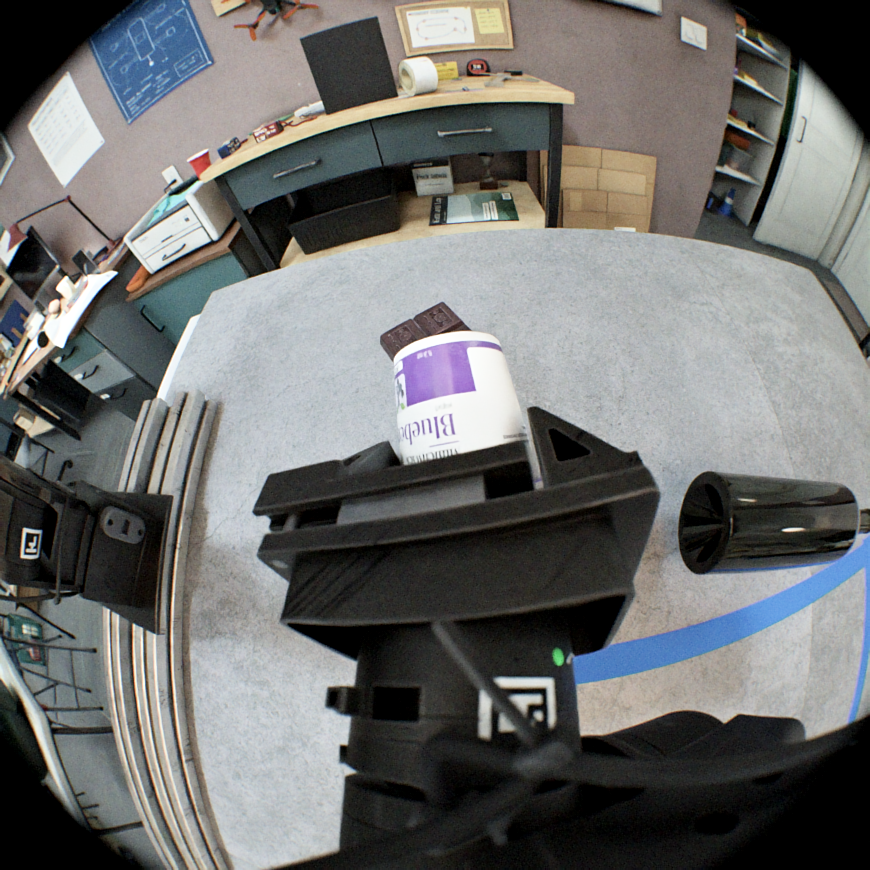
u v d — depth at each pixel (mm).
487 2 385
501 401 137
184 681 220
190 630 245
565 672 58
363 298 389
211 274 853
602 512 65
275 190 673
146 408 331
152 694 179
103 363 862
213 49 398
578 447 111
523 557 65
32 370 736
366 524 80
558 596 56
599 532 62
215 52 413
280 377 356
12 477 94
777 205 1006
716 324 298
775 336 277
